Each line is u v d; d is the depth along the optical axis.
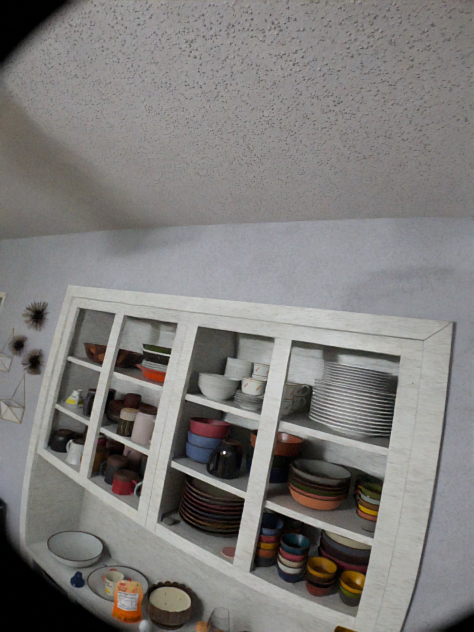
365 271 0.901
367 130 0.597
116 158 0.847
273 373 0.936
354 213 0.924
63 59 0.512
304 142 0.666
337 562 0.815
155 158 0.821
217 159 0.783
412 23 0.376
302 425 0.897
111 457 1.192
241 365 1.209
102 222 1.393
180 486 1.113
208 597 1.126
